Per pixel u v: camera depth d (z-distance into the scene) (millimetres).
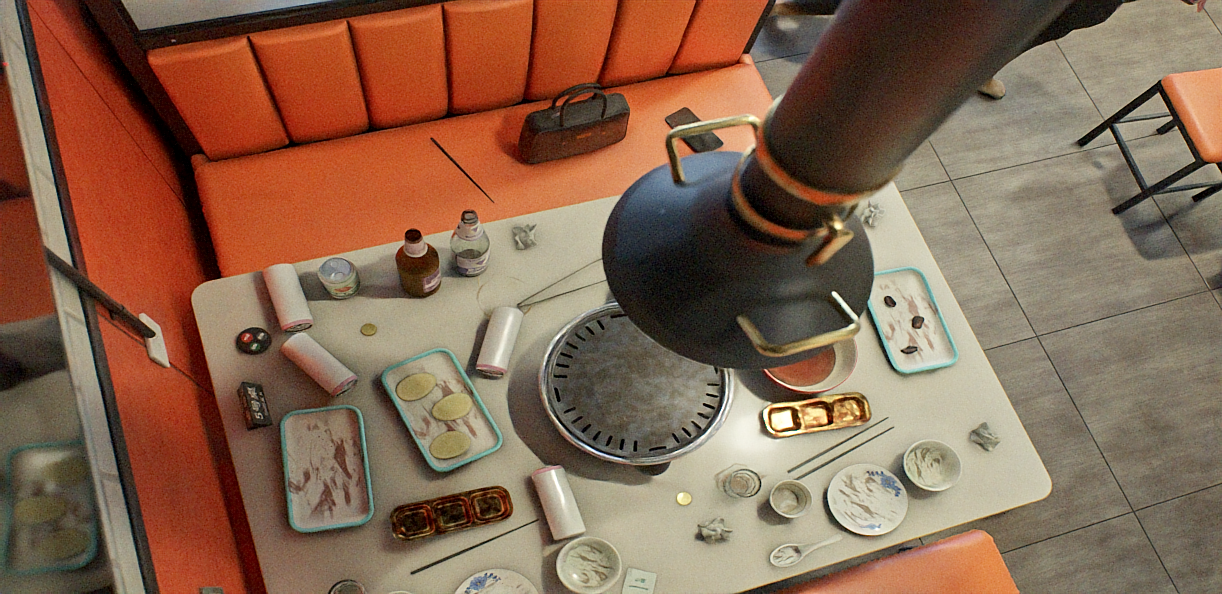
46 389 852
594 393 1768
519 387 1865
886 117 670
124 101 2016
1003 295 2904
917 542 2598
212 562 1519
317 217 2252
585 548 1756
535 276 1953
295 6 1898
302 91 2103
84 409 1171
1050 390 2807
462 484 1785
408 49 2061
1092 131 3072
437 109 2364
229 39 1912
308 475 1755
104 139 1725
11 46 1348
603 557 1754
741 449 1872
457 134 2377
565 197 2346
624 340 1813
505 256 1961
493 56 2183
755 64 3106
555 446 1831
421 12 1988
